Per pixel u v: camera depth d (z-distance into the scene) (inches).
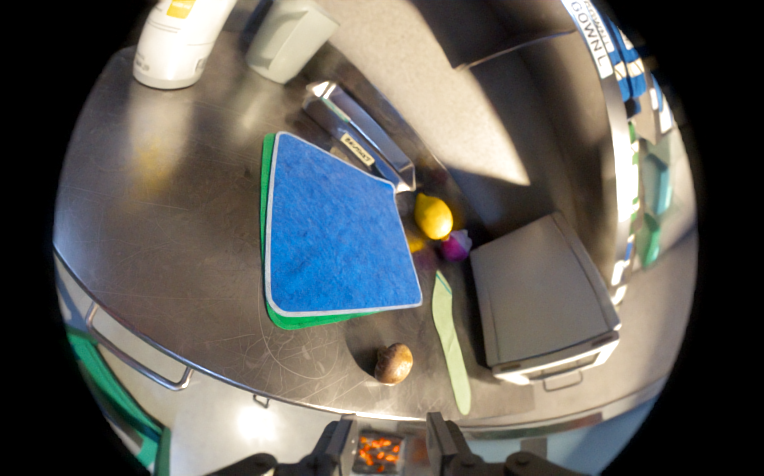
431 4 10.01
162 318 3.59
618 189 8.05
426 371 9.96
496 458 27.61
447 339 12.71
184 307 4.13
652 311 18.50
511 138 16.59
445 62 13.22
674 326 12.49
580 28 3.58
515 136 16.36
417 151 18.31
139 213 3.86
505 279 18.06
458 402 10.61
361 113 15.60
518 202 21.33
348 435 2.71
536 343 12.77
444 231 15.36
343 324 7.72
